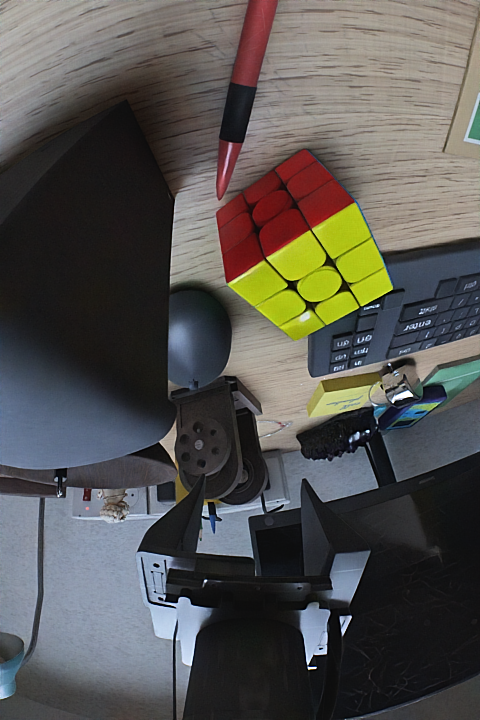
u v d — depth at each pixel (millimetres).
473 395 530
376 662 214
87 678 338
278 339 240
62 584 474
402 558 292
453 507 313
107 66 77
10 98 75
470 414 581
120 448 64
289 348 253
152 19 66
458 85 87
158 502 502
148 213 89
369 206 145
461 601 234
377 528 323
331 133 111
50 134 93
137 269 71
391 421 425
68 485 355
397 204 145
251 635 91
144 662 370
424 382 373
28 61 66
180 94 92
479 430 553
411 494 340
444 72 83
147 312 71
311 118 105
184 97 93
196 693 67
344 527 141
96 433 53
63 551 523
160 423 66
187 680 345
